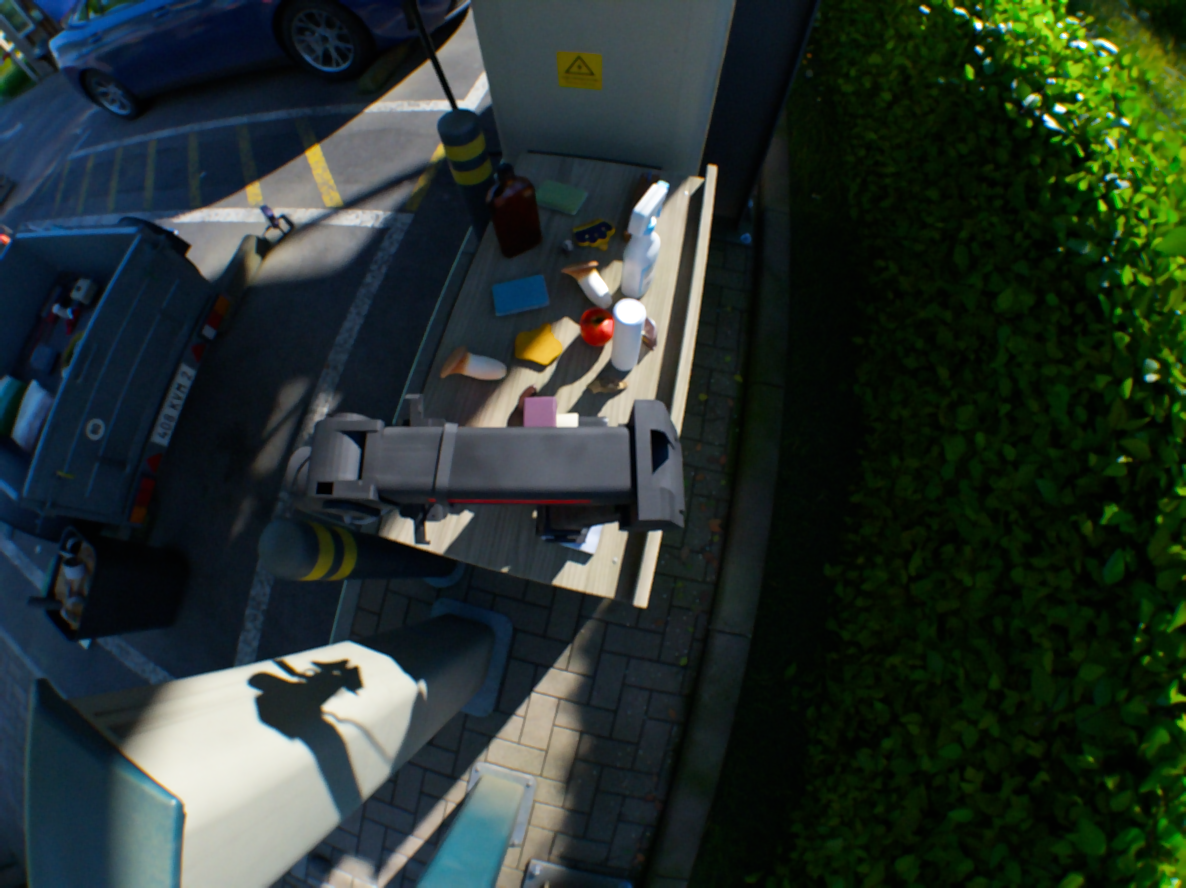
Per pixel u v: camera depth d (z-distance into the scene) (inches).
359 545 35.23
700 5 27.89
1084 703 17.65
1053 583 24.36
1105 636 18.65
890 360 52.97
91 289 57.94
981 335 38.03
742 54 47.07
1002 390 31.78
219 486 64.75
